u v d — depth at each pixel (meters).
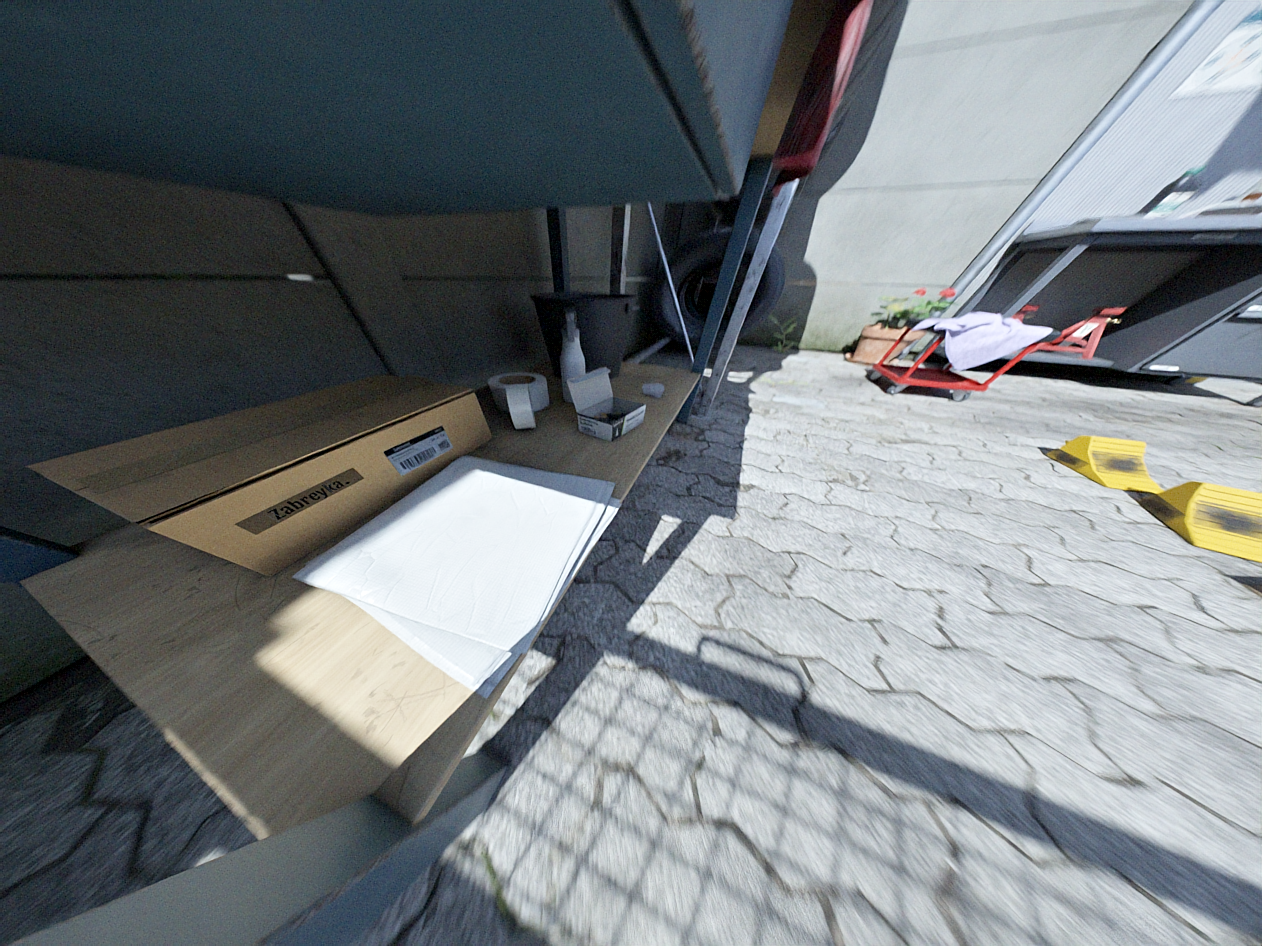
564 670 0.395
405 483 0.384
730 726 0.350
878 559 0.565
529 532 0.320
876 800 0.302
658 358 1.924
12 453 0.301
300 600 0.260
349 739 0.184
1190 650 0.435
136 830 0.277
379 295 0.531
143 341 0.345
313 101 0.132
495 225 0.713
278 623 0.243
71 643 0.375
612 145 0.168
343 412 0.355
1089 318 1.497
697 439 0.971
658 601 0.483
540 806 0.294
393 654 0.225
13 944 0.063
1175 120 1.167
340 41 0.096
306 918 0.095
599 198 0.285
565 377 0.622
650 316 2.113
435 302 0.647
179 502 0.216
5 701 0.359
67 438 0.324
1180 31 1.028
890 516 0.672
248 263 0.394
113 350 0.330
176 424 0.388
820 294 1.979
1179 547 0.609
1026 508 0.705
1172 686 0.394
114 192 0.301
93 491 0.222
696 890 0.256
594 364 0.765
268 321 0.430
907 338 1.669
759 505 0.695
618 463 0.461
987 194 1.462
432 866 0.263
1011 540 0.614
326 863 0.113
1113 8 1.080
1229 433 1.100
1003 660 0.418
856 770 0.321
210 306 0.379
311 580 0.264
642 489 0.736
